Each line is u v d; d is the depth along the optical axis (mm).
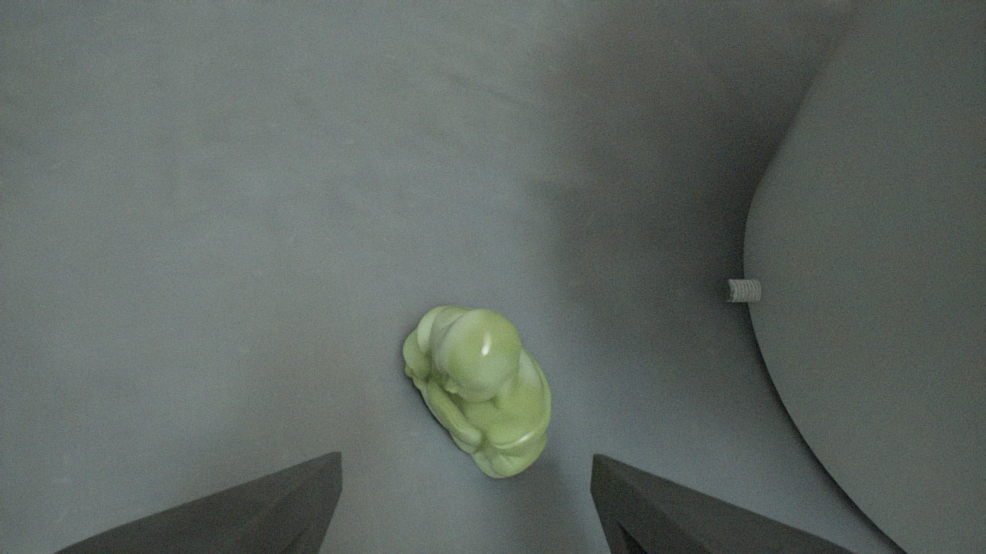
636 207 244
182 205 238
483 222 238
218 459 193
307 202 240
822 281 162
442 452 197
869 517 181
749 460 198
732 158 257
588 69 279
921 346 130
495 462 174
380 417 201
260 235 233
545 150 256
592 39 288
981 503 135
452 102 267
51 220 233
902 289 131
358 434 198
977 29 101
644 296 225
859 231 142
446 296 223
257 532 94
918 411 139
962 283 115
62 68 271
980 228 107
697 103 271
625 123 264
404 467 194
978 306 113
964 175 108
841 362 161
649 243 236
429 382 185
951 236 114
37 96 263
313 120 260
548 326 218
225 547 83
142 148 251
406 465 194
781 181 191
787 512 190
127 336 212
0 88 265
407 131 259
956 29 106
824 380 171
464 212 240
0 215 234
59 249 227
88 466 191
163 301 219
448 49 282
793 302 179
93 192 240
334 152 252
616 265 231
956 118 108
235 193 241
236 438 197
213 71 272
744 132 264
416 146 255
